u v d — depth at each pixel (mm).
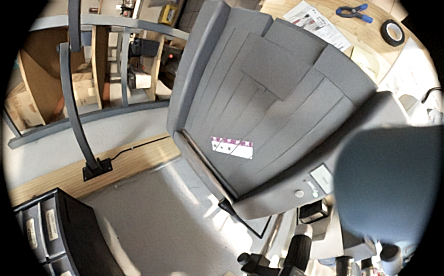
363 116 55
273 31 101
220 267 207
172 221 272
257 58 120
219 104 188
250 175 189
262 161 166
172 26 1265
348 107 74
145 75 534
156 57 466
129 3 607
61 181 123
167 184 356
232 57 144
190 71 170
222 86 172
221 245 266
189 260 200
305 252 85
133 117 503
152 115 582
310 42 81
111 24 169
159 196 312
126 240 165
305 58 93
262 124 150
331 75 76
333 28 109
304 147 120
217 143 218
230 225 331
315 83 92
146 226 224
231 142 194
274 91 122
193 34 138
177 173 407
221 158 224
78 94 258
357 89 60
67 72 86
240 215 197
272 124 141
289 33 90
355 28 74
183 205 326
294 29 84
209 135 226
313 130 108
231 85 162
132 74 486
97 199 190
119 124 427
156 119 574
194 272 176
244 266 123
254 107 150
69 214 65
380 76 78
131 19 209
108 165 266
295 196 114
